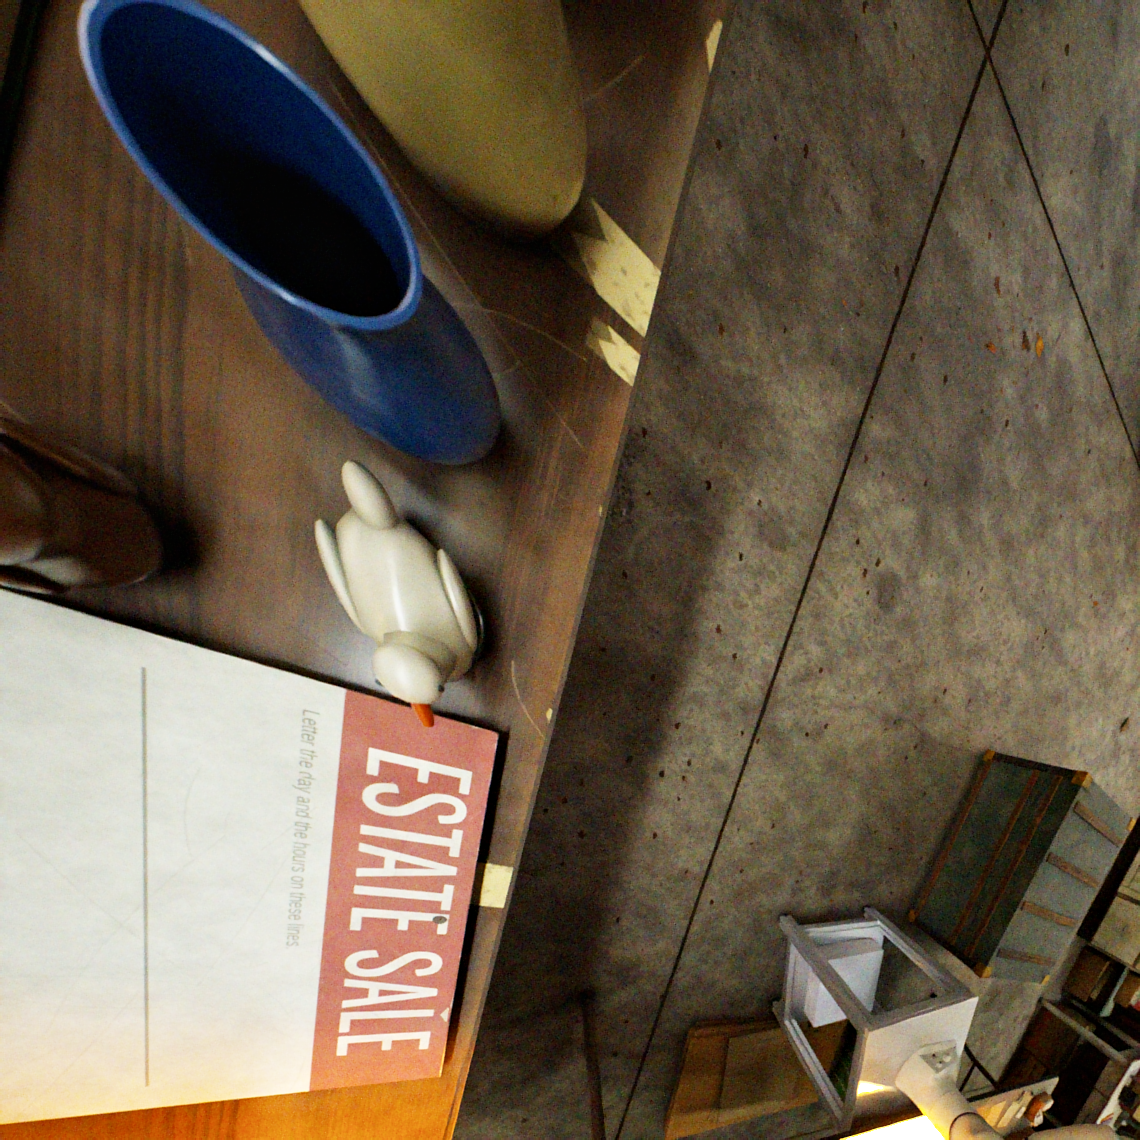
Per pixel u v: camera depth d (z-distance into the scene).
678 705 1.060
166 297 0.244
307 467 0.289
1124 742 2.365
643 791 1.090
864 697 1.344
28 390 0.234
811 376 0.957
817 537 1.091
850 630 1.234
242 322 0.259
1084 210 1.151
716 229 0.793
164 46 0.150
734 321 0.854
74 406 0.242
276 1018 0.371
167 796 0.296
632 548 0.899
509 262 0.303
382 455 0.304
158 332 0.247
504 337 0.314
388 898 0.381
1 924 0.280
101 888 0.296
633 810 1.094
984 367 1.162
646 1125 1.512
